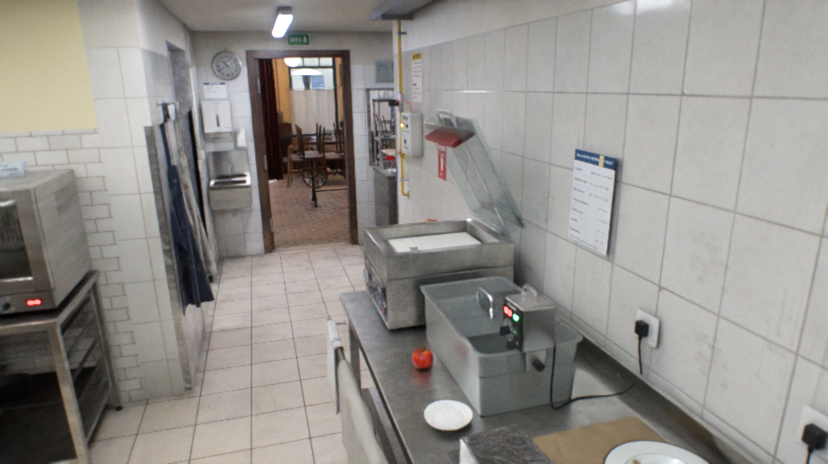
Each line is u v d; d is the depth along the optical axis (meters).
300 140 7.898
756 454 1.158
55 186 2.376
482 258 1.959
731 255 1.180
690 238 1.293
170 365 3.113
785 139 1.028
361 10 3.972
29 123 2.588
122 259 2.882
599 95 1.586
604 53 1.543
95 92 2.635
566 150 1.787
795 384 1.054
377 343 1.865
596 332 1.717
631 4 1.412
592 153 1.612
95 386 3.020
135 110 2.708
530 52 1.953
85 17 2.538
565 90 1.758
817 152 0.969
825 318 0.983
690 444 1.299
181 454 2.647
